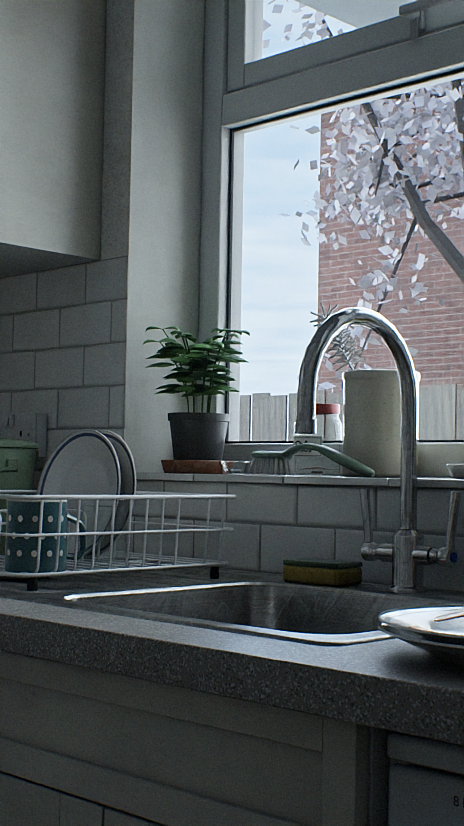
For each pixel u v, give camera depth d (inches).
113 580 67.62
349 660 39.97
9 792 52.70
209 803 43.99
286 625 65.73
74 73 85.00
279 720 41.76
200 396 88.24
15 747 52.54
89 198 85.76
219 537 76.41
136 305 84.64
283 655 40.79
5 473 80.95
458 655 37.76
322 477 69.76
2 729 53.81
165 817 45.61
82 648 47.07
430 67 74.96
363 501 64.91
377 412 70.88
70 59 84.77
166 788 45.64
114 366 84.54
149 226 85.65
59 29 84.13
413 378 62.91
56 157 83.74
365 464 70.97
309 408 57.03
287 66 84.02
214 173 88.28
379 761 40.14
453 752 38.01
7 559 62.38
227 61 88.59
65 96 84.40
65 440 73.33
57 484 73.58
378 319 60.85
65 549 63.07
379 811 40.09
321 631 63.95
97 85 86.47
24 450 82.08
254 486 74.45
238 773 43.45
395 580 62.50
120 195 85.21
